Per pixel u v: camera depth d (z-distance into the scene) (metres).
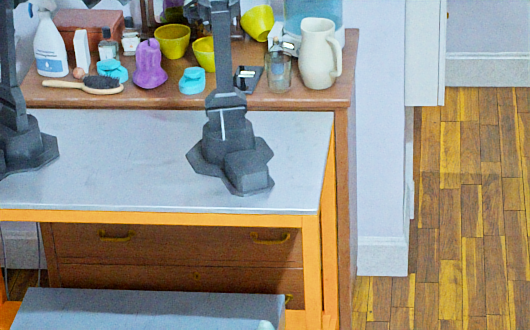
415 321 4.224
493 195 4.785
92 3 3.522
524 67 5.375
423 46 3.974
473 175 4.900
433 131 5.175
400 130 4.132
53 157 3.450
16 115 3.377
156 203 3.254
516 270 4.412
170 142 3.489
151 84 3.681
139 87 3.700
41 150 3.464
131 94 3.670
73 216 3.293
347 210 3.787
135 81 3.696
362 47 3.988
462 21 5.311
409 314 4.255
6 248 4.548
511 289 4.330
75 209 3.278
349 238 3.842
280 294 3.984
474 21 5.305
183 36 3.849
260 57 3.804
